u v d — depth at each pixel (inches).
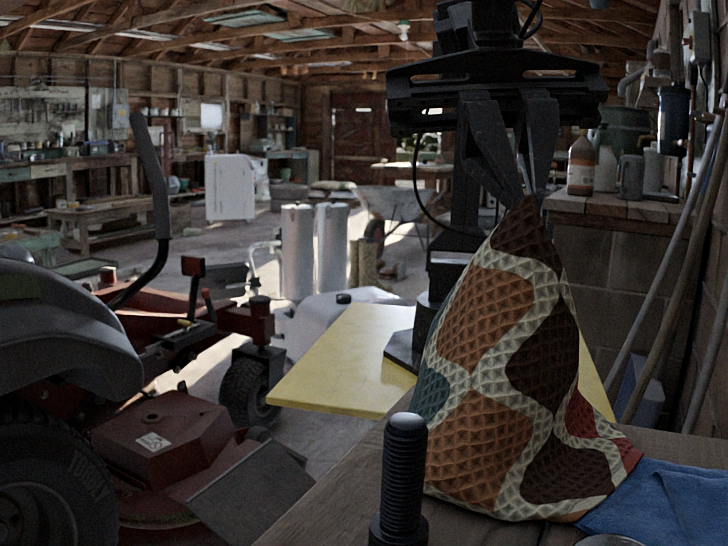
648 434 13.66
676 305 43.99
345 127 443.70
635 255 62.99
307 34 262.05
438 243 30.36
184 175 346.75
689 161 64.75
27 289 33.91
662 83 88.28
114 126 277.73
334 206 102.25
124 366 41.29
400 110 13.97
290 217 98.82
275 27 231.25
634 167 70.02
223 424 59.13
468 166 13.42
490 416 10.73
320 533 10.11
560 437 12.06
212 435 56.33
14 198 234.53
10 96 218.28
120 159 265.25
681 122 71.35
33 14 167.93
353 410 25.03
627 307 64.75
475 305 11.83
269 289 150.41
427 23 390.71
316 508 10.90
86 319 38.78
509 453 11.00
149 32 238.69
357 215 303.46
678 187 85.89
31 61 228.01
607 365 67.39
